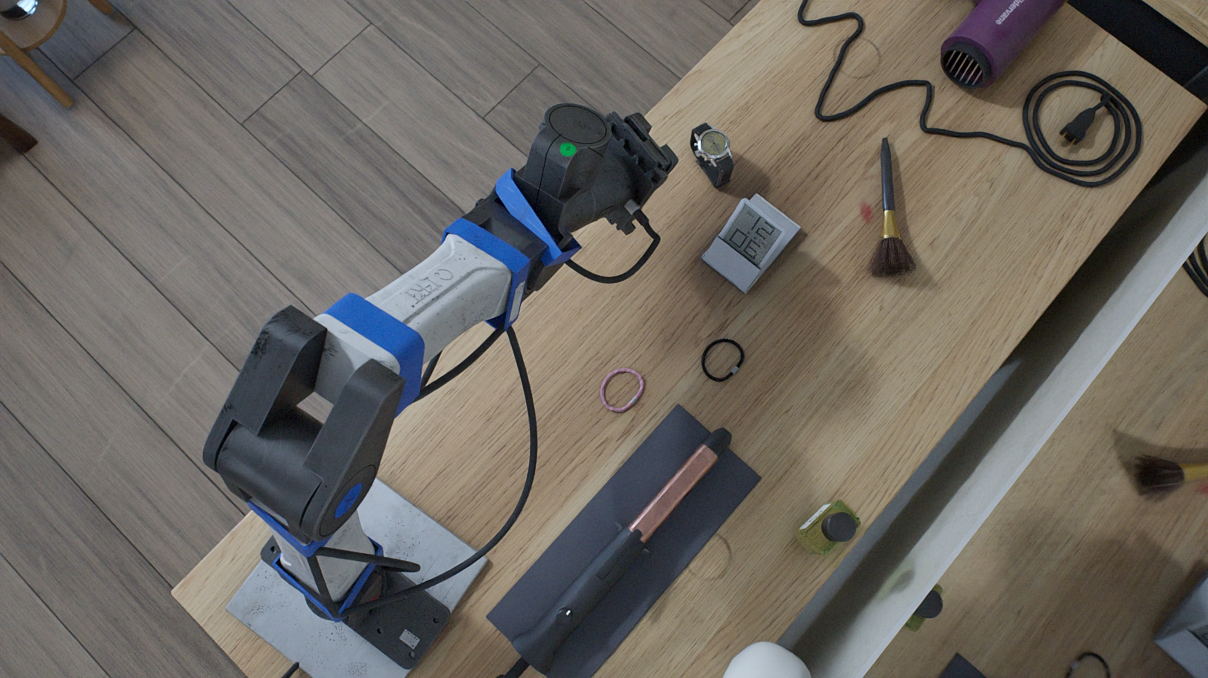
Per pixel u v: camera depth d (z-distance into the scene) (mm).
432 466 938
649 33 1936
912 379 968
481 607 901
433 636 875
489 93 1894
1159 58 1167
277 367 530
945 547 880
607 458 942
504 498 930
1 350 1736
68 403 1710
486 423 950
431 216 1820
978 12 1017
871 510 931
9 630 1601
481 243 673
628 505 927
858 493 936
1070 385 928
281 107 1879
